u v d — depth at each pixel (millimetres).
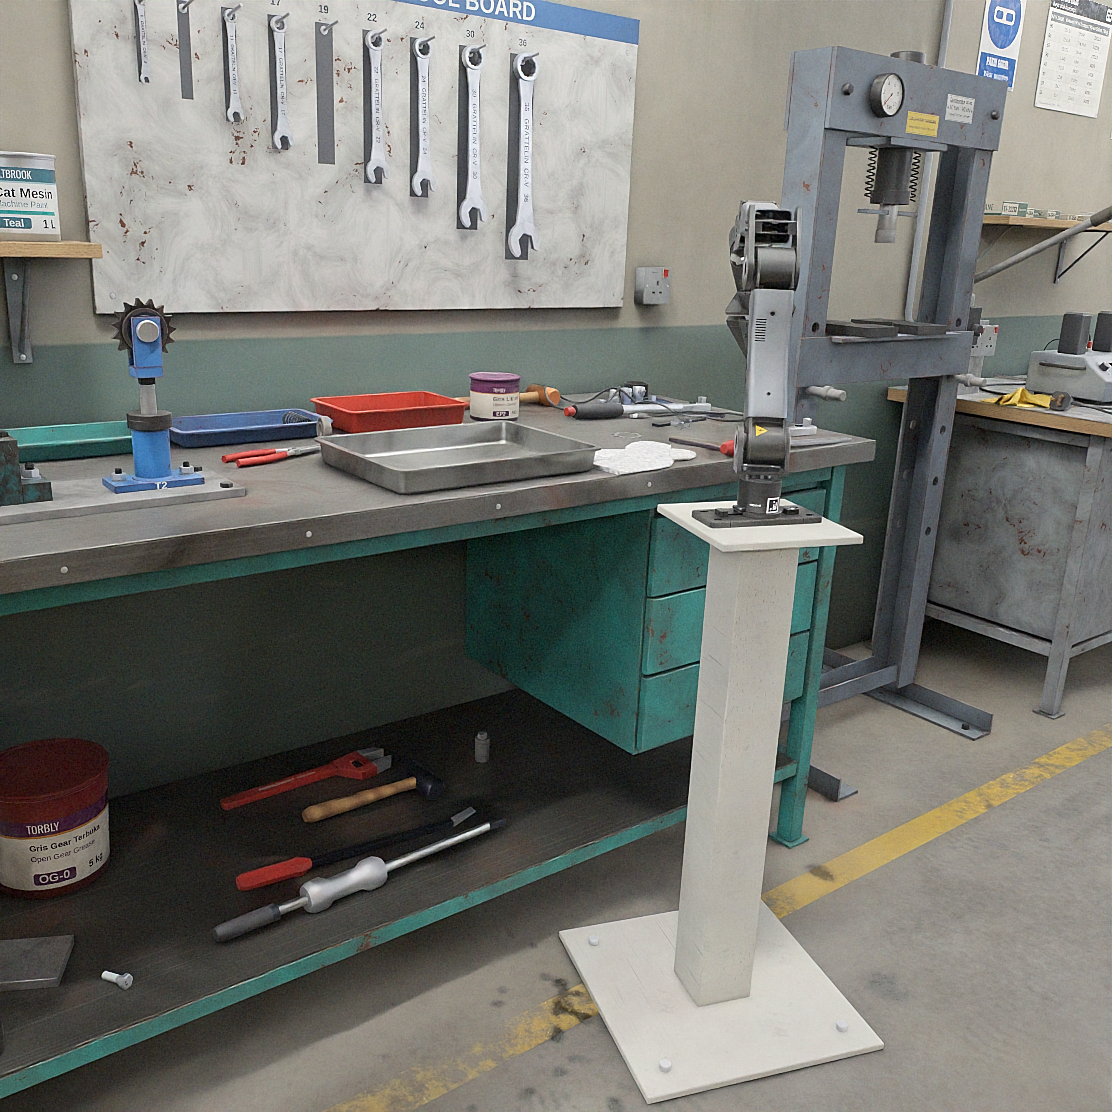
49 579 1213
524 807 2066
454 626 2509
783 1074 1707
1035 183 3508
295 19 1919
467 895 1800
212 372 2008
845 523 3345
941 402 2824
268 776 2141
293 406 2124
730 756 1696
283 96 1924
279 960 1612
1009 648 3563
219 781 2115
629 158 2452
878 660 3125
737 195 2711
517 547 2196
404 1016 1798
